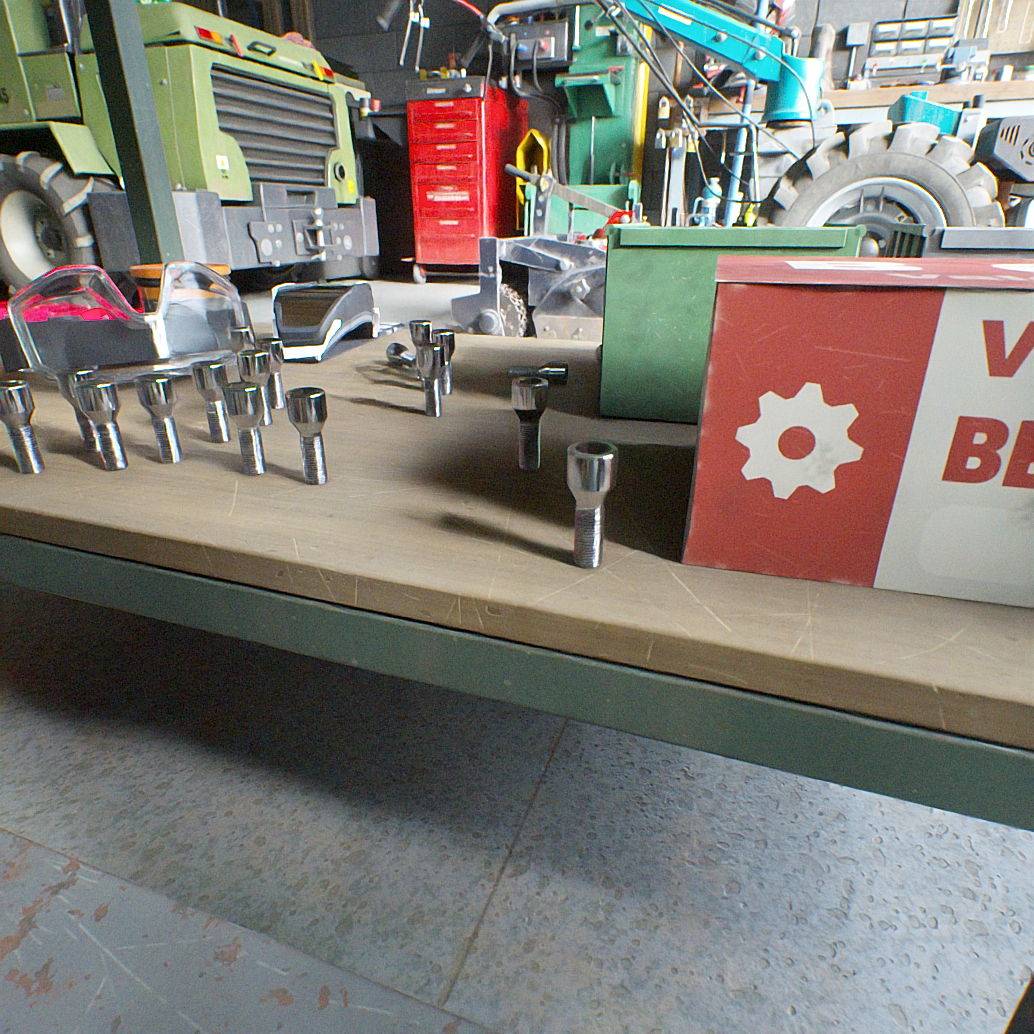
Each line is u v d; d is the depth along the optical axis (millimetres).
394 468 377
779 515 255
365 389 550
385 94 4247
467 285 3915
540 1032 332
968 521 236
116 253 2413
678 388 445
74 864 271
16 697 564
